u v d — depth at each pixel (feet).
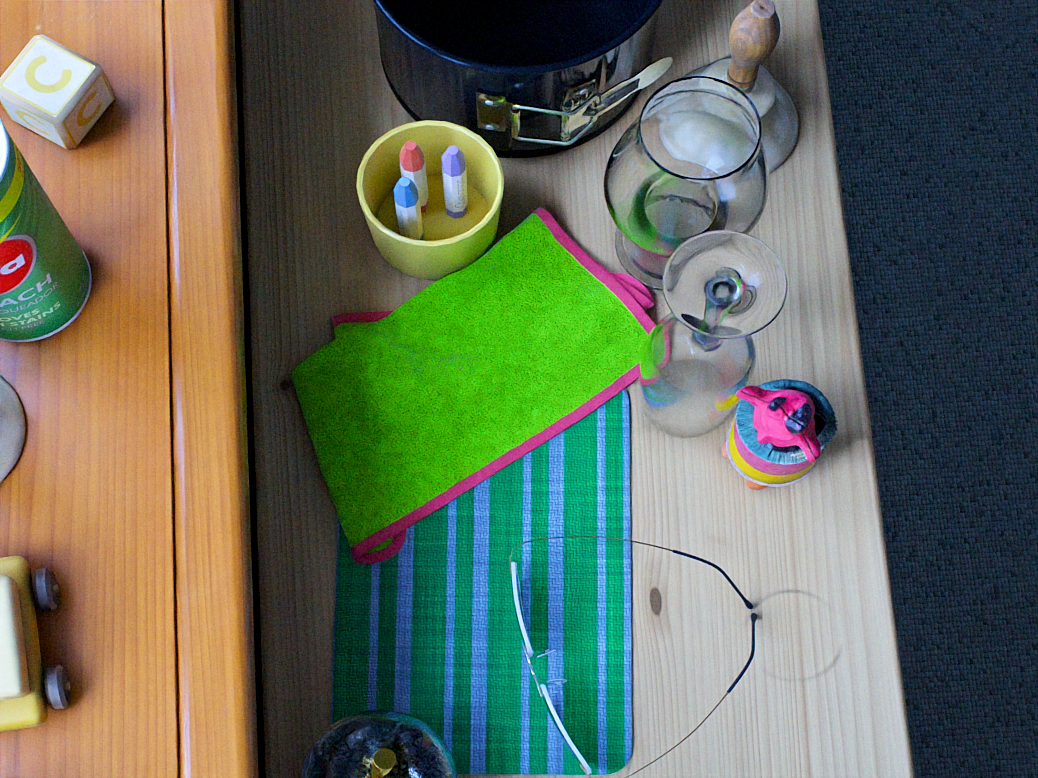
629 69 3.783
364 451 3.751
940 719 6.138
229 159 3.407
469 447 3.785
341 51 4.034
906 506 6.330
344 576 3.718
